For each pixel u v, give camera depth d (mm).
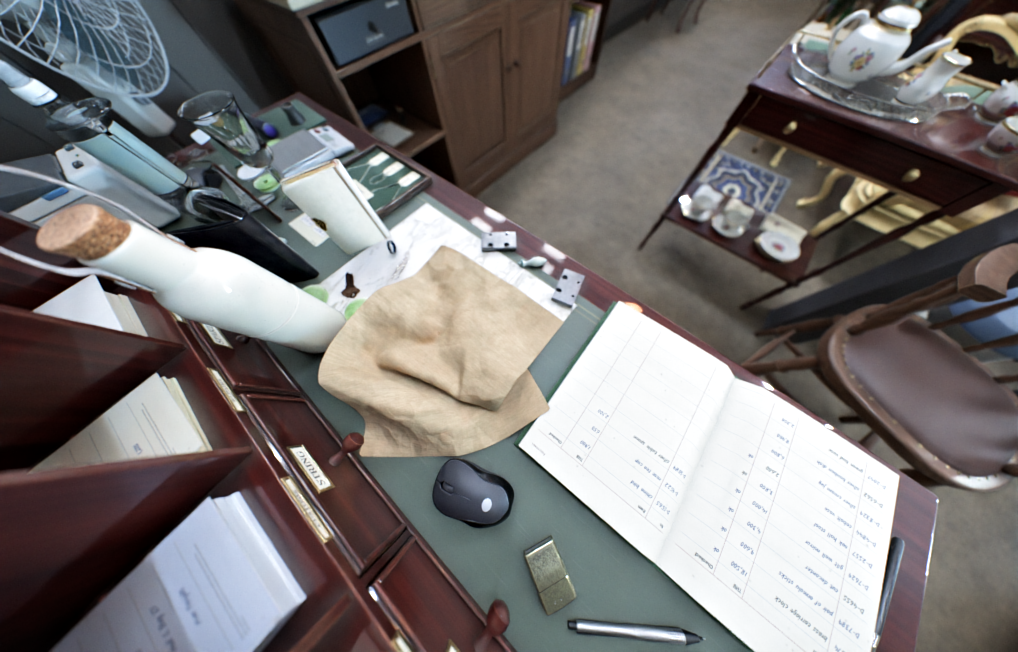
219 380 231
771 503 255
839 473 265
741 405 300
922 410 571
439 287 384
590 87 2024
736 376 325
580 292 379
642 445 279
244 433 208
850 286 875
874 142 598
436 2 789
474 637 207
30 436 191
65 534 129
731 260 1313
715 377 307
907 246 1338
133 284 180
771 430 282
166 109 803
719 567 236
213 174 479
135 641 143
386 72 1056
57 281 237
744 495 258
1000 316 734
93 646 142
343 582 169
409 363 304
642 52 2265
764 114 689
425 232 431
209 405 218
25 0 442
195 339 252
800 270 977
